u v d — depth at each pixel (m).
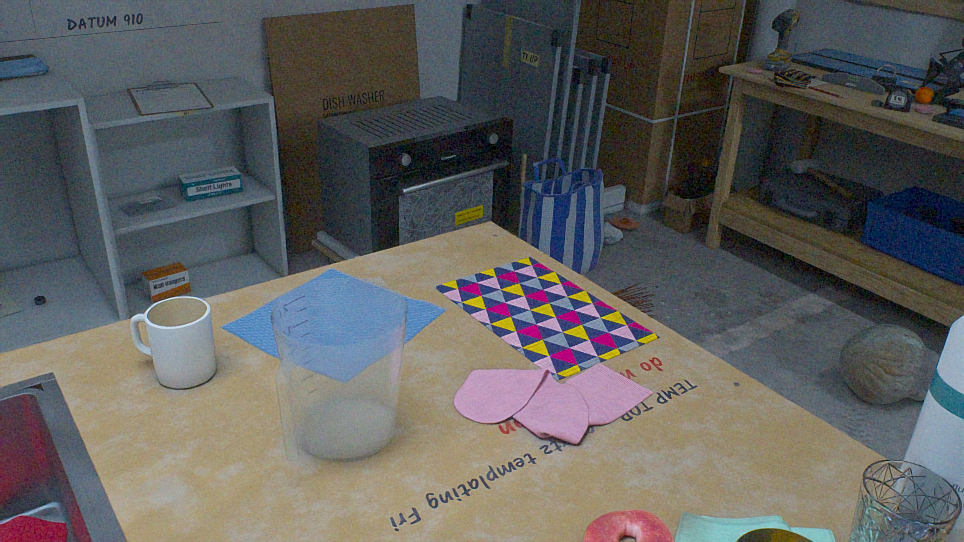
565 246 3.139
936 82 3.023
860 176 3.566
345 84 3.257
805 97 2.964
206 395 1.047
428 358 1.137
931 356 2.819
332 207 3.025
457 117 3.012
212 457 0.945
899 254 2.965
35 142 2.684
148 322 1.019
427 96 3.585
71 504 0.971
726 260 3.418
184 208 2.832
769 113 3.676
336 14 3.155
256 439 0.975
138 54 2.821
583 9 3.744
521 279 1.346
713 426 1.025
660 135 3.629
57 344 1.138
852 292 3.207
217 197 2.925
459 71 3.632
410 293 1.296
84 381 1.065
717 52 3.633
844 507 0.907
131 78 2.838
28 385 1.051
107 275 2.545
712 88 3.712
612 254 3.433
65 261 2.869
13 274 2.775
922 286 2.805
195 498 0.887
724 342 2.855
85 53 2.723
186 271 2.965
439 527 0.861
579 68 3.215
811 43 3.599
